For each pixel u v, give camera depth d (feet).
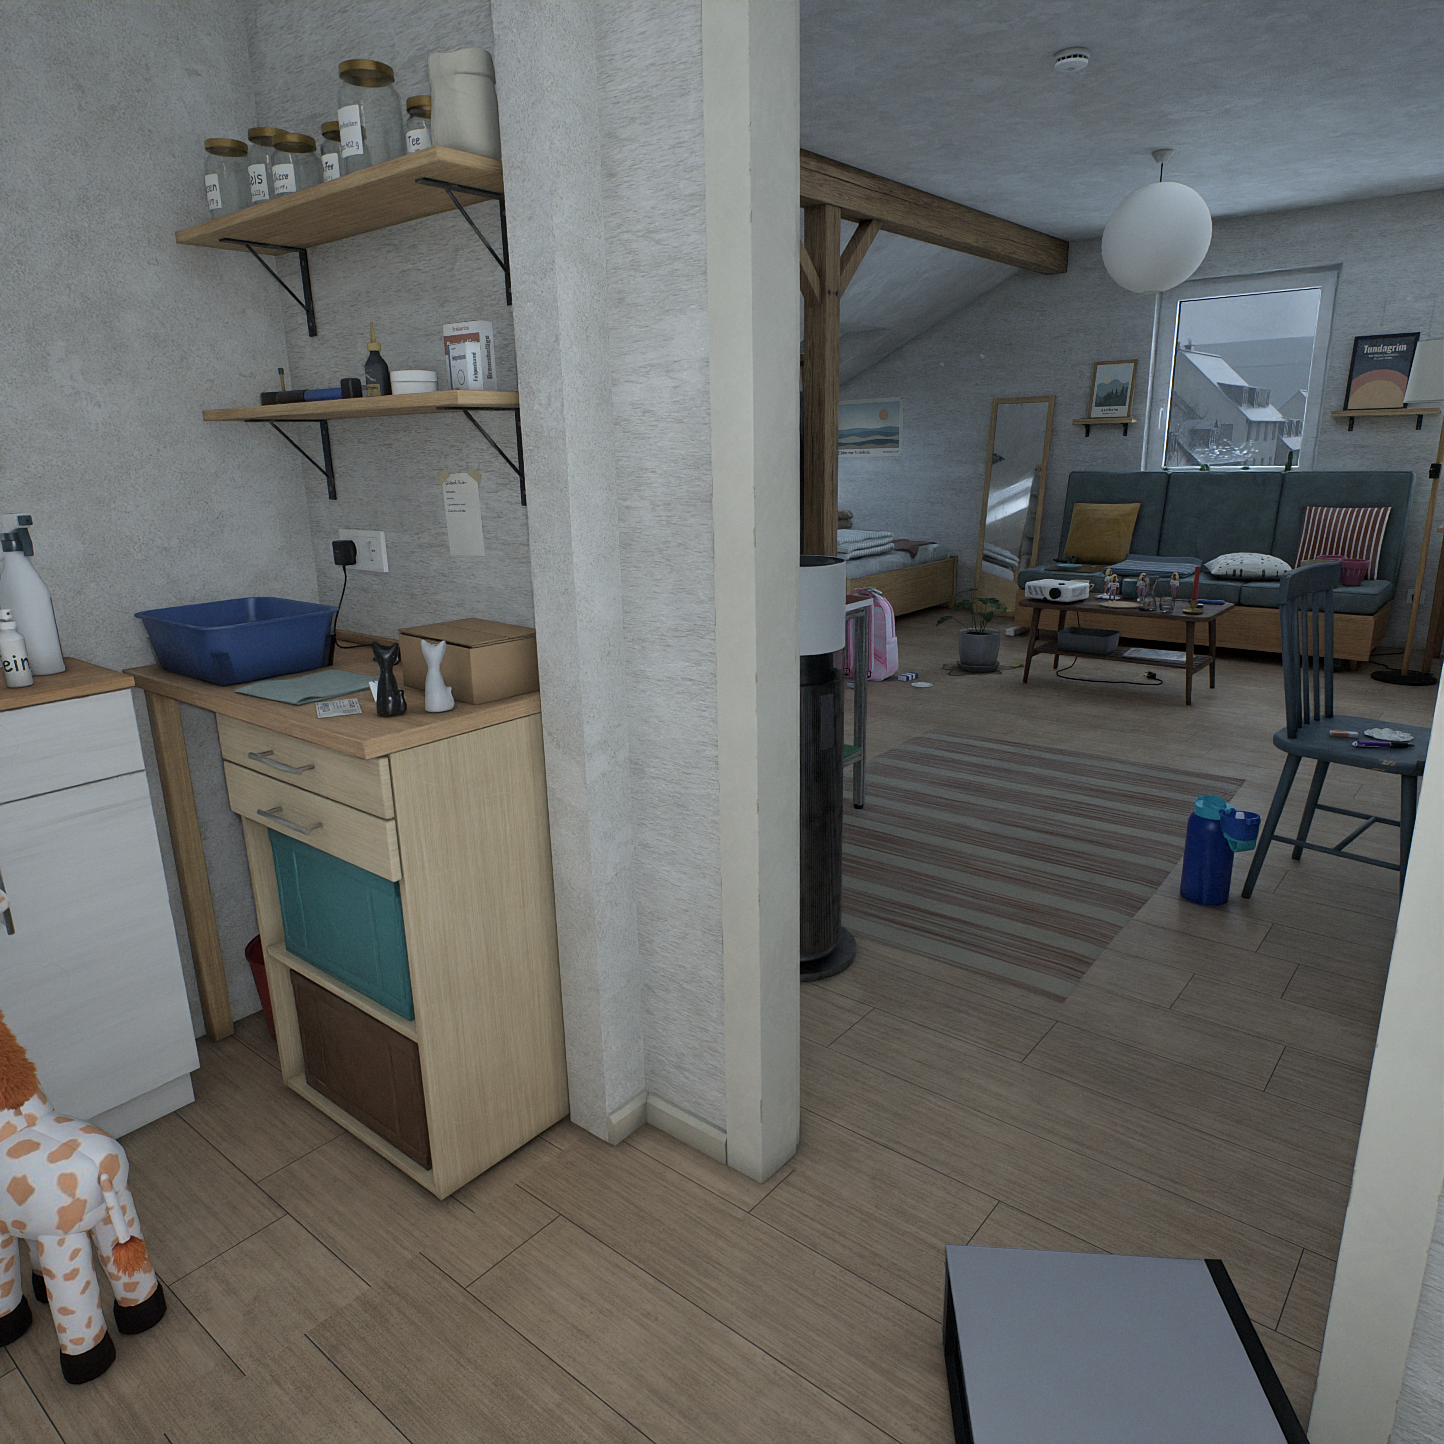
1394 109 12.795
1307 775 12.098
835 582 7.141
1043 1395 3.766
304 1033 6.331
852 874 9.590
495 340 5.553
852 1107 6.269
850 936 8.284
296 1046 6.537
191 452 6.531
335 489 6.904
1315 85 11.835
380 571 6.719
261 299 6.719
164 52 6.060
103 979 5.732
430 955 5.195
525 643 5.476
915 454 24.368
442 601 6.405
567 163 4.661
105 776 5.573
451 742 5.088
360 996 5.669
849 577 20.952
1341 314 18.401
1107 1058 6.703
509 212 4.813
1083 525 20.939
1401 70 11.403
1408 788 7.957
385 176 4.822
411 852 5.005
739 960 5.351
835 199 14.675
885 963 7.981
